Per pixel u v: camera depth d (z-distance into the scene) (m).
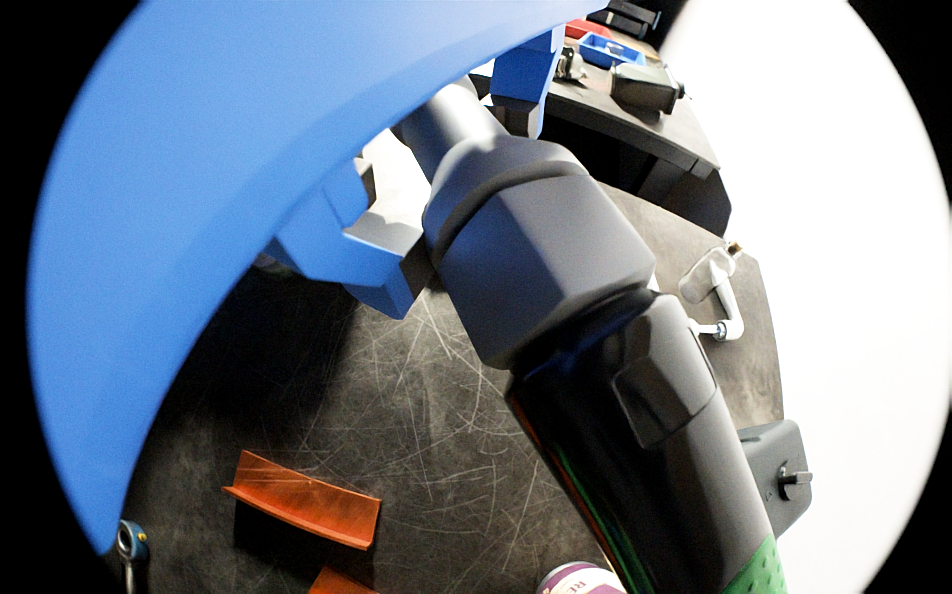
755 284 0.400
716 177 0.708
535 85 0.088
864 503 0.132
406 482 0.218
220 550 0.150
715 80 0.747
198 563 0.134
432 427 0.243
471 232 0.055
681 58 1.084
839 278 0.280
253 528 0.170
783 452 0.166
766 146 0.490
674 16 1.231
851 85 0.204
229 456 0.194
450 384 0.263
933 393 0.085
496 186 0.054
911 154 0.116
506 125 0.095
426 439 0.238
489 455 0.239
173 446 0.180
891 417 0.142
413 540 0.196
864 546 0.098
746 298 0.380
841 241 0.281
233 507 0.174
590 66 0.788
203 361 0.227
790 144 0.407
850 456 0.186
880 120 0.162
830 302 0.293
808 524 0.200
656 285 0.328
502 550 0.201
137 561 0.096
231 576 0.140
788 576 0.179
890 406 0.149
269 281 0.282
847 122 0.240
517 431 0.252
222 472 0.186
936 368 0.088
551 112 0.652
